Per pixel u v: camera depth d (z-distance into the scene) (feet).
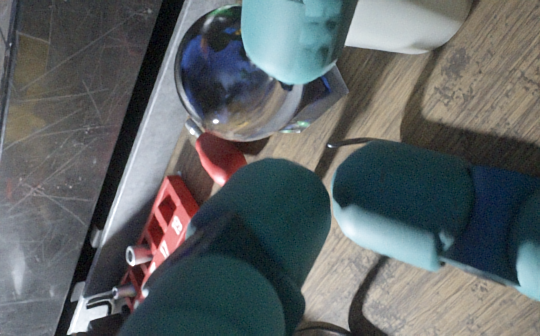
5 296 1.942
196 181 1.720
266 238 0.207
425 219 0.242
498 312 0.918
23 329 2.186
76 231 1.904
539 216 0.209
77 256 2.025
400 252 0.260
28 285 1.976
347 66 1.168
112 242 2.030
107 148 1.678
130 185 1.831
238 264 0.176
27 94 1.352
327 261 1.252
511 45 0.874
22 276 1.913
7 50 1.261
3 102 1.337
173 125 1.728
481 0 0.911
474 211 0.234
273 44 0.262
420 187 0.246
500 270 0.220
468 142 0.946
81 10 1.266
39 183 1.615
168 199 1.836
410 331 1.071
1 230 1.669
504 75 0.887
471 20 0.928
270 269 0.197
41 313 2.176
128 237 2.070
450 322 0.995
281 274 0.203
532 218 0.210
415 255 0.255
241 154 1.419
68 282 2.123
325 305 1.266
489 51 0.905
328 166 1.232
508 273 0.219
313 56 0.267
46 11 1.216
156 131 1.701
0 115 1.365
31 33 1.234
